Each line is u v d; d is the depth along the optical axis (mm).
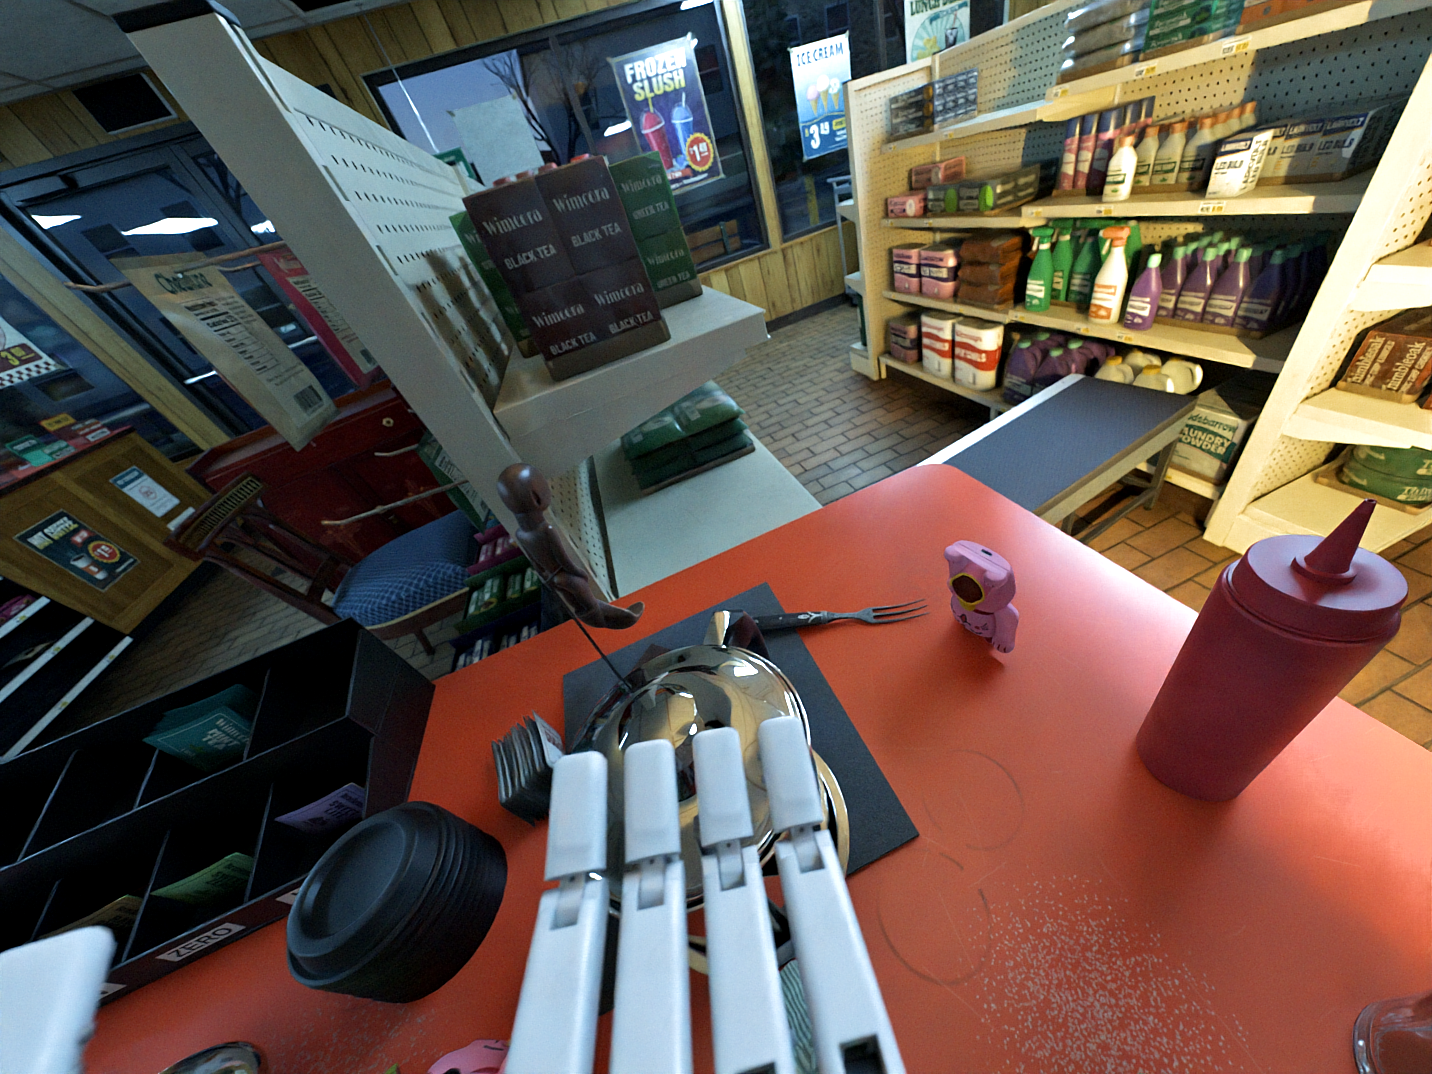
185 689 423
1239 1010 216
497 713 465
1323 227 1241
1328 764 275
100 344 2818
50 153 2404
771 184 3590
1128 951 239
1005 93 1865
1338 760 275
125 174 2550
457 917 299
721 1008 93
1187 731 251
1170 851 263
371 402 1898
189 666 2344
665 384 504
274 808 388
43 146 2386
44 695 2144
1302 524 1210
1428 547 1234
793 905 109
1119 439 1265
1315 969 220
